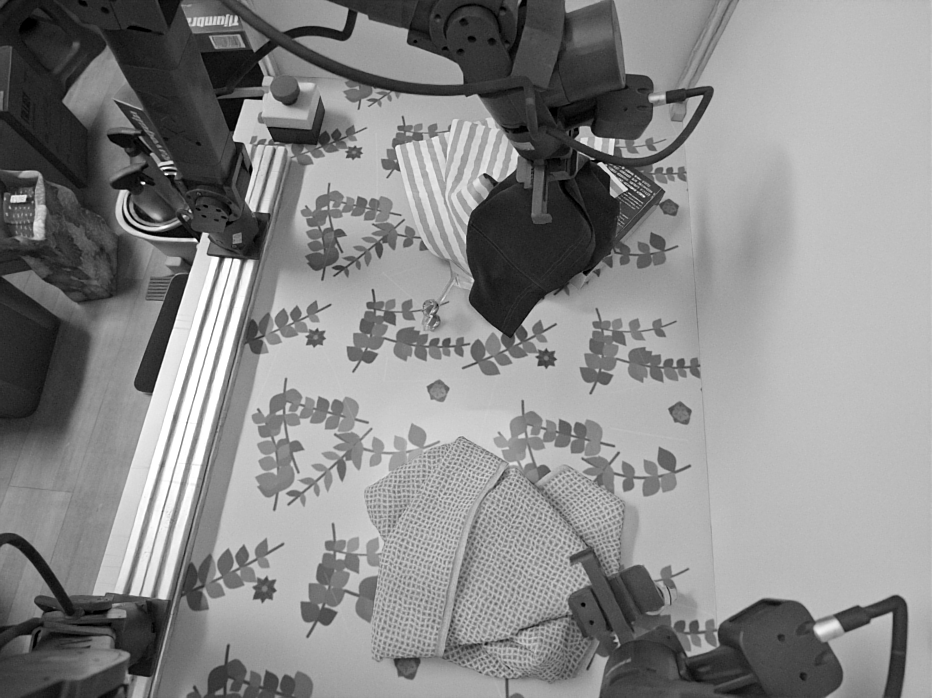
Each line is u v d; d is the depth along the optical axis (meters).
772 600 0.303
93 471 1.494
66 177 1.781
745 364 0.549
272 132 0.774
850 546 0.375
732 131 0.626
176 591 0.565
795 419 0.455
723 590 0.551
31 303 1.533
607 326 0.682
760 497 0.498
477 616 0.524
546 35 0.363
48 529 1.439
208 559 0.587
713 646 0.551
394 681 0.544
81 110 1.972
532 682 0.542
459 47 0.361
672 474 0.614
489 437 0.632
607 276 0.707
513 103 0.411
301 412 0.646
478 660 0.540
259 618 0.566
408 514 0.570
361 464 0.623
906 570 0.325
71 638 0.359
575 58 0.377
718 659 0.294
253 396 0.654
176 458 0.598
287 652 0.554
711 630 0.556
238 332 0.657
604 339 0.675
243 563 0.586
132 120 1.523
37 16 2.072
